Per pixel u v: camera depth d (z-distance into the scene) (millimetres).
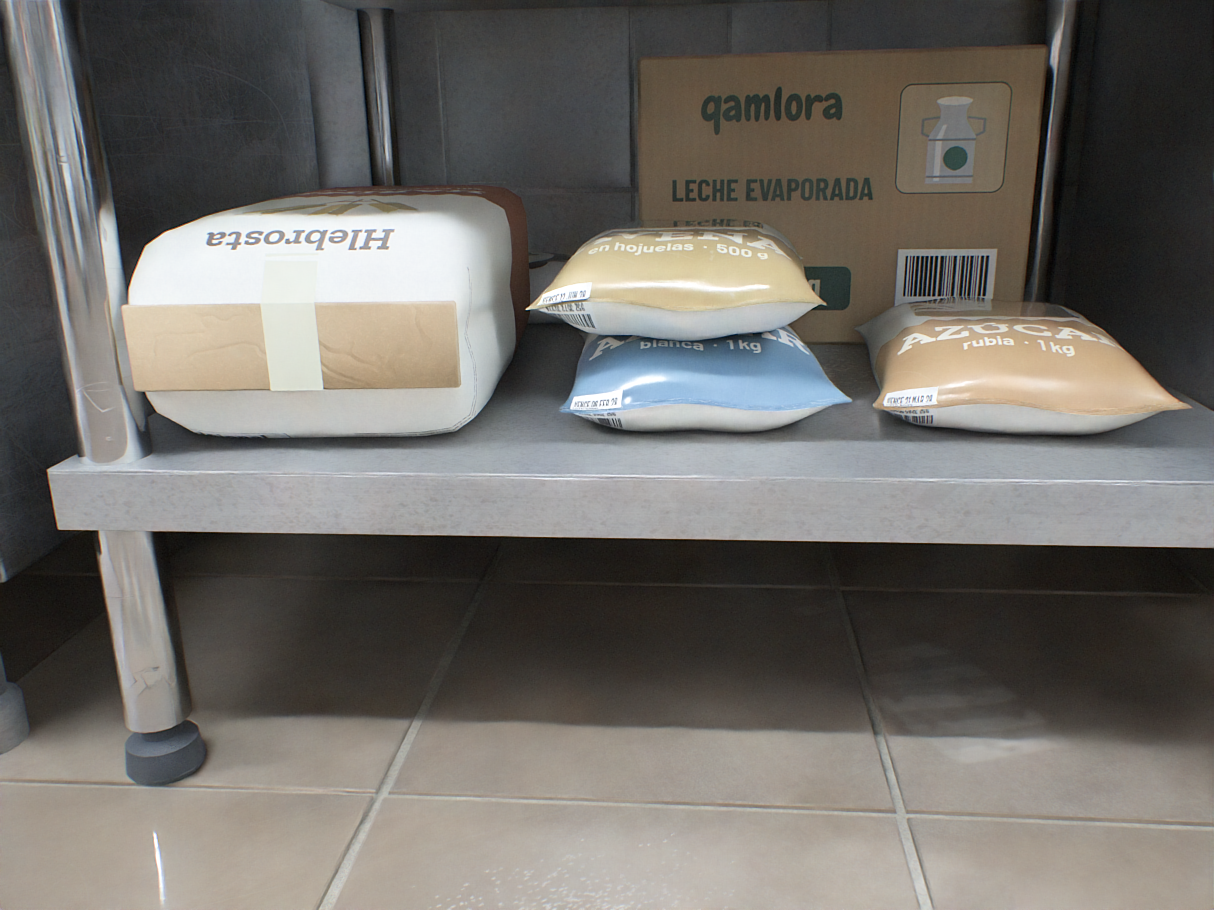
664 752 649
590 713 693
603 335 646
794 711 691
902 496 529
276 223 575
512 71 1089
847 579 890
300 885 541
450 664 761
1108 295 924
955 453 563
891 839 567
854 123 789
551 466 554
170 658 613
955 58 768
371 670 754
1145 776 618
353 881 543
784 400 580
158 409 574
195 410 570
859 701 702
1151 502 519
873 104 783
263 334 547
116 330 555
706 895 528
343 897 531
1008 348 580
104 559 586
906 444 580
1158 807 590
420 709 707
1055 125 996
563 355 823
